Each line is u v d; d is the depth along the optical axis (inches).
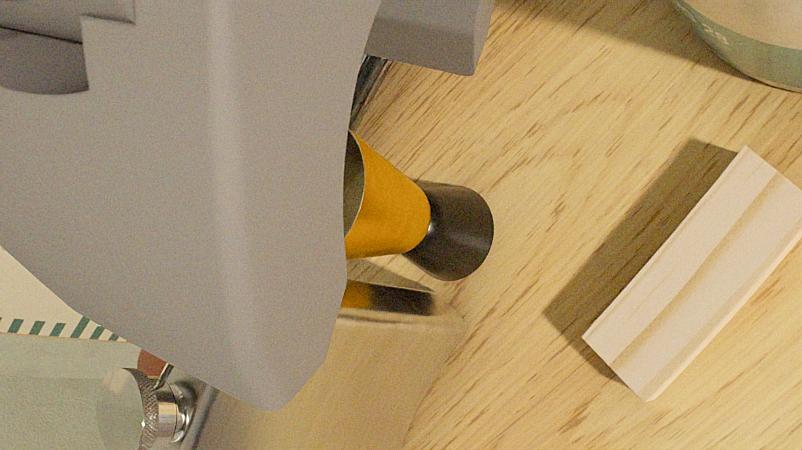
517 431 9.14
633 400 8.25
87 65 2.81
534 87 9.87
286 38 2.76
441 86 10.90
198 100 2.58
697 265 7.49
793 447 6.91
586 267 8.96
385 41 6.43
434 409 10.01
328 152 3.42
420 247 9.27
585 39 9.47
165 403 6.52
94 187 3.24
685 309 7.49
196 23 2.40
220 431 7.01
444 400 9.93
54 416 27.73
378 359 8.53
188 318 3.62
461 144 10.49
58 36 3.36
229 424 7.07
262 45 2.62
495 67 10.34
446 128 10.71
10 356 26.59
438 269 9.81
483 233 9.75
